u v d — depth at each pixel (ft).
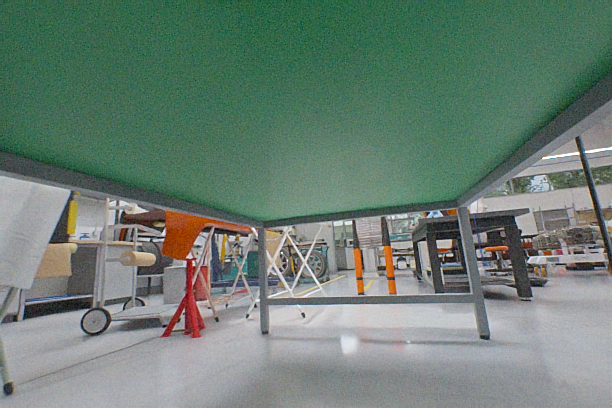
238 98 1.519
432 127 2.017
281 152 2.301
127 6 0.954
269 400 2.889
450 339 4.531
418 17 1.072
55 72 1.241
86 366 4.324
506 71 1.432
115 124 1.706
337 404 2.725
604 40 1.255
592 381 2.864
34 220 3.645
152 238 17.067
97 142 1.925
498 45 1.245
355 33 1.129
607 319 5.128
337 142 2.173
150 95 1.446
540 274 14.127
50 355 5.055
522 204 30.639
